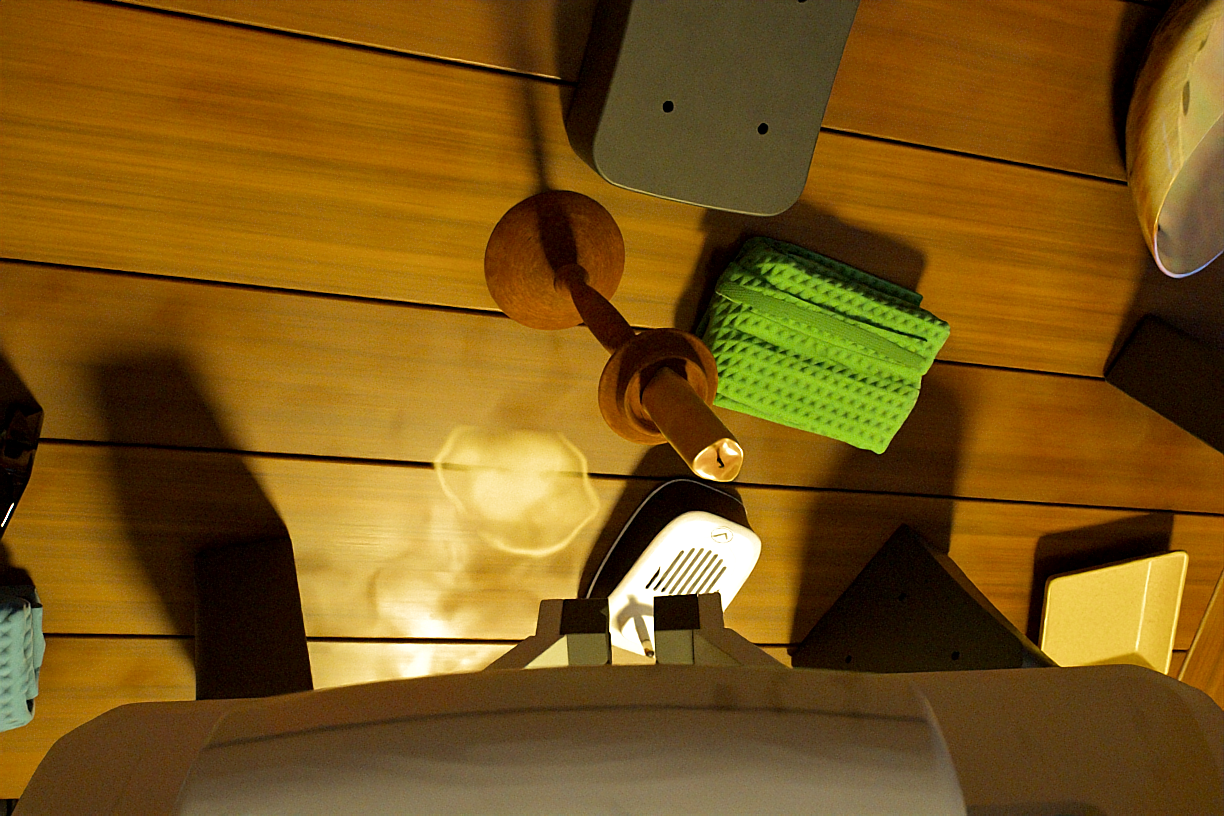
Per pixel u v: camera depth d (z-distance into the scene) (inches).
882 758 3.98
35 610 20.22
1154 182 22.15
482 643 23.73
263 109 18.83
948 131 22.43
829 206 22.29
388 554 22.38
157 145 18.59
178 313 19.65
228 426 20.60
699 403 15.41
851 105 21.67
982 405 25.05
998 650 22.21
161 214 18.99
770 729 4.04
